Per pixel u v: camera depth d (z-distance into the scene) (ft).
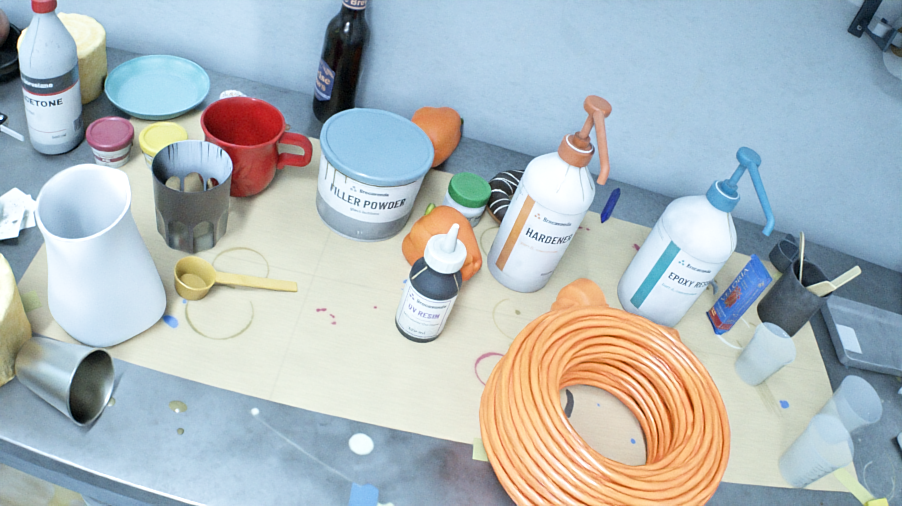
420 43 2.872
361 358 2.133
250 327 2.089
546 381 1.887
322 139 2.318
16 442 1.551
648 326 2.173
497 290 2.525
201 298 2.099
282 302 2.198
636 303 2.572
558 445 1.718
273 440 1.839
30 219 2.089
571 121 3.096
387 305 2.322
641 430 2.235
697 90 2.918
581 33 2.780
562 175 2.217
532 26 2.777
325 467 1.829
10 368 1.650
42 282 1.940
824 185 3.215
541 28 2.780
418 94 3.055
